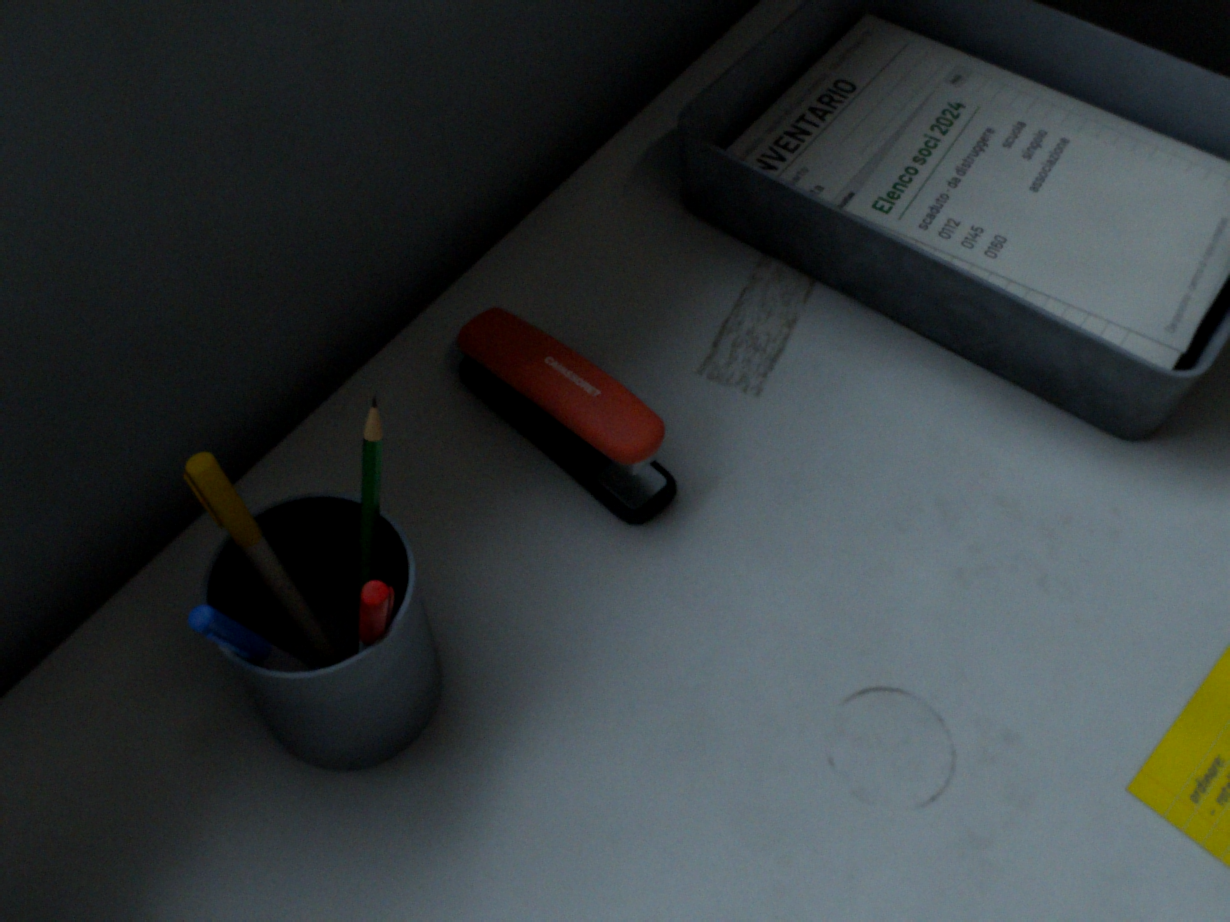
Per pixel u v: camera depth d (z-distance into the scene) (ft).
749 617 1.909
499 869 1.676
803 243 2.284
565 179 2.627
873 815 1.722
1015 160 2.429
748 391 2.179
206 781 1.749
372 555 1.647
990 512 2.026
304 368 2.159
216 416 2.016
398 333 2.269
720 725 1.802
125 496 1.922
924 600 1.927
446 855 1.687
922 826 1.713
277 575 1.635
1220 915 1.642
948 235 2.302
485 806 1.728
